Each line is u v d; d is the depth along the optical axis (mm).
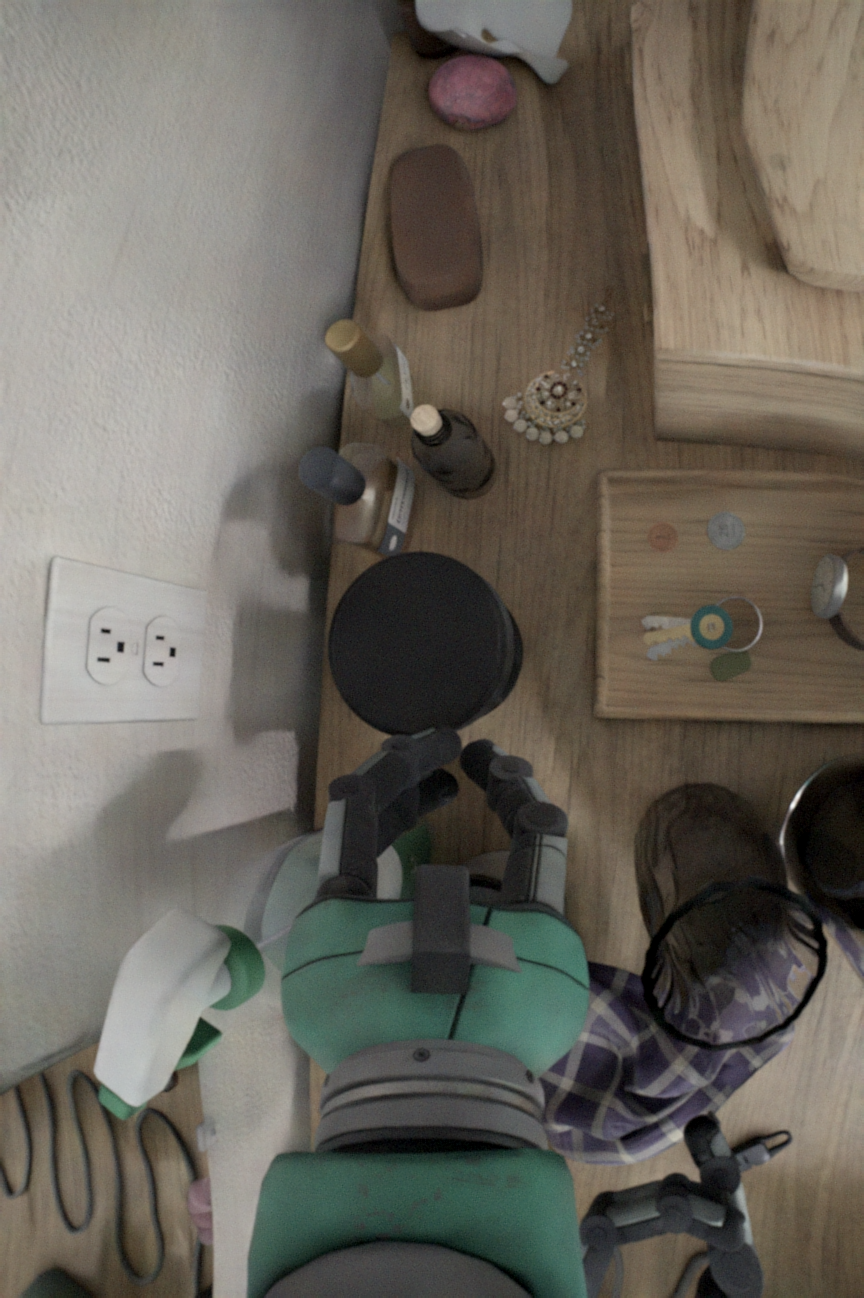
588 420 433
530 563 439
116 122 245
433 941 159
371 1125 129
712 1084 367
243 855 414
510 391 450
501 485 448
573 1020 175
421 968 160
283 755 462
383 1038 155
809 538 382
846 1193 335
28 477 243
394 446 473
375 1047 154
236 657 404
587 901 412
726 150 288
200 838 370
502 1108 135
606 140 439
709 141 291
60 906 262
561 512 435
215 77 305
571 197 445
